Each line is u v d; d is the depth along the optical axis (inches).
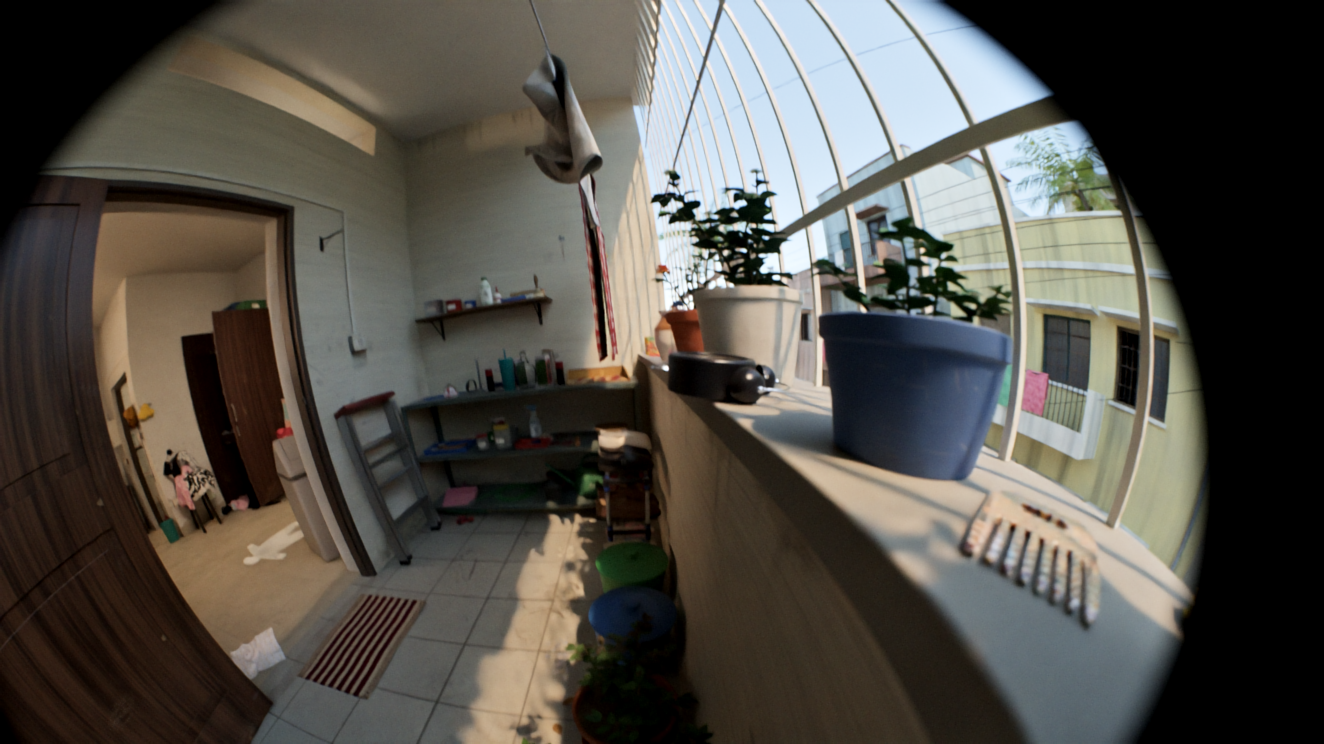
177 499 86.95
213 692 23.59
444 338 86.99
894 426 6.03
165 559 71.74
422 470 90.29
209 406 102.57
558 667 44.13
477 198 69.56
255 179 26.06
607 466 55.37
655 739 24.73
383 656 45.61
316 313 50.29
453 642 49.49
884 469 6.68
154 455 76.28
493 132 59.69
